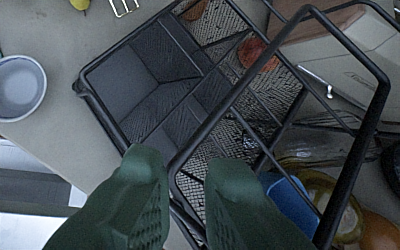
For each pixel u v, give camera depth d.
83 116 0.350
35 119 0.335
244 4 0.521
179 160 0.146
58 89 0.359
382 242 0.326
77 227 0.063
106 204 0.073
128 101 0.358
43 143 0.324
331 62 0.396
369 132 0.185
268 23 0.512
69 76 0.371
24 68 0.350
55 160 0.319
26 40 0.380
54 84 0.361
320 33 0.360
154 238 0.076
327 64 0.405
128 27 0.432
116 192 0.078
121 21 0.434
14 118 0.274
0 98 0.325
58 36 0.395
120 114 0.347
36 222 0.363
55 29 0.399
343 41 0.227
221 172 0.079
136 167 0.085
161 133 0.348
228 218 0.068
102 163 0.330
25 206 0.394
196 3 0.380
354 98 0.437
